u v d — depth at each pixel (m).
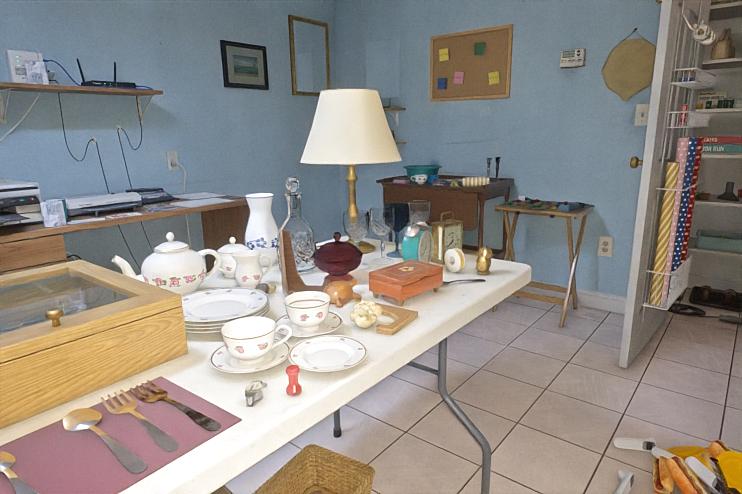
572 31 2.789
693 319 2.812
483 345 2.521
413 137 3.613
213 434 0.607
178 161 2.993
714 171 3.149
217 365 0.758
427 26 3.359
